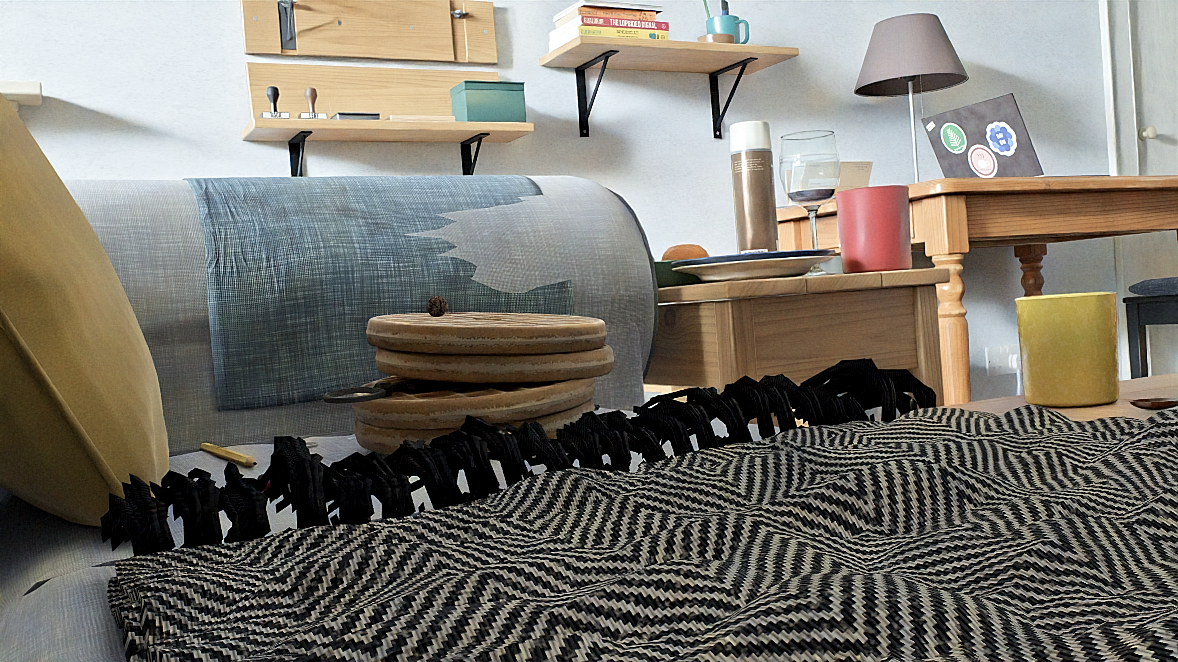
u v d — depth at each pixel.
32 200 0.545
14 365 0.504
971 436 0.548
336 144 2.319
